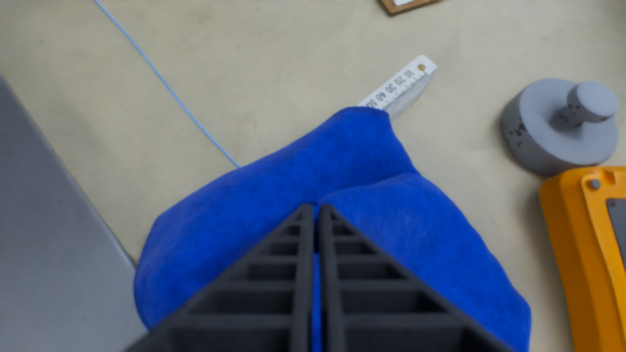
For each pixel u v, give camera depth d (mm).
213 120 253
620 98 278
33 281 183
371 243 102
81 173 231
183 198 228
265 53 281
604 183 199
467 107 267
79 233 194
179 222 190
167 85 262
